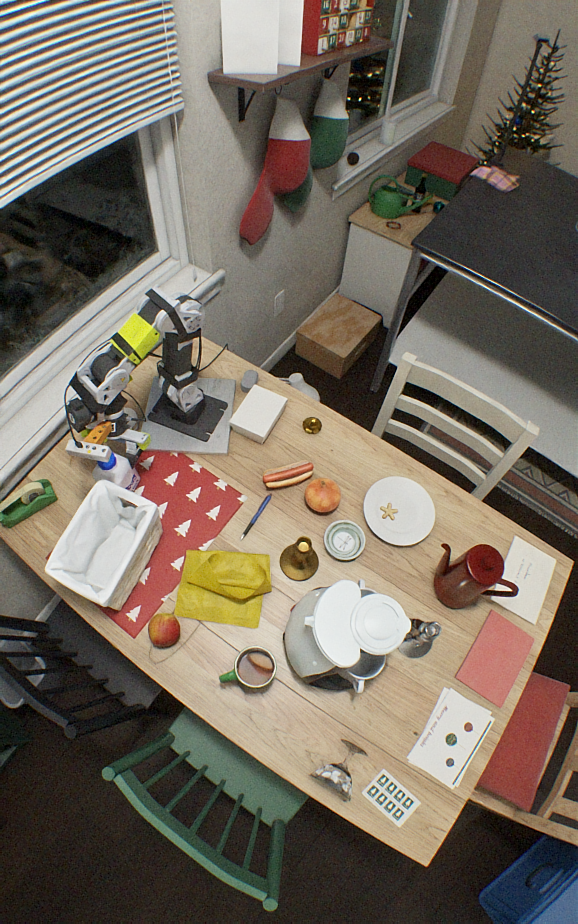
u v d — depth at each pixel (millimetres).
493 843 1295
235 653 942
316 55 965
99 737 1475
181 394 1061
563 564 1036
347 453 1173
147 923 1165
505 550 1054
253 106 1083
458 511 1102
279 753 847
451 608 990
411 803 794
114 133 846
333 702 897
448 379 1135
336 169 1670
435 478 1144
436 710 884
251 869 1277
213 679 916
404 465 1160
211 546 1053
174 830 679
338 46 1005
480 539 1068
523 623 970
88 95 746
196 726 1122
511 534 1074
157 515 959
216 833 1335
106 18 651
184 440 1167
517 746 980
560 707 1034
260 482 1131
